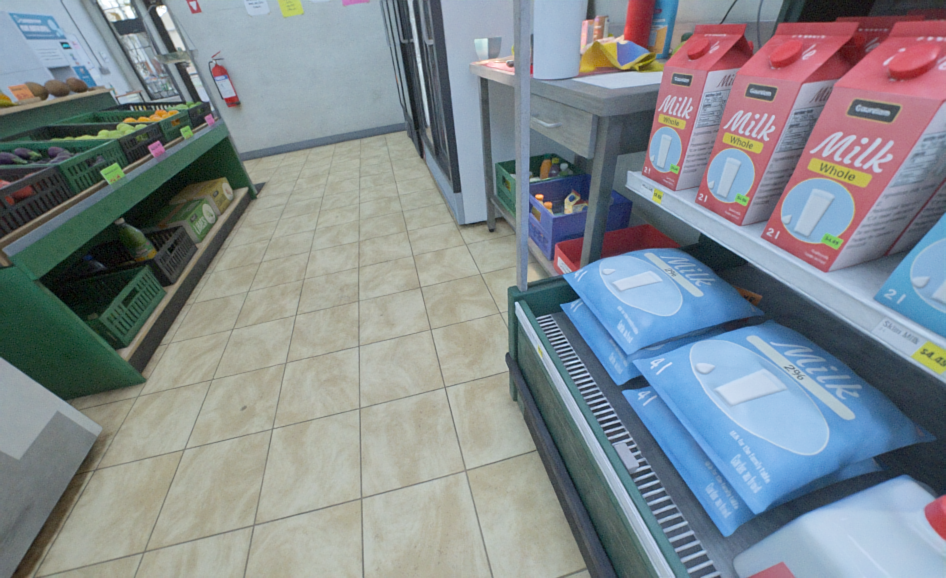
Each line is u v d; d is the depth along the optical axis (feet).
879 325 1.094
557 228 4.119
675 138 1.827
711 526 1.586
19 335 3.661
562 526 2.739
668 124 1.849
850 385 1.450
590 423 1.838
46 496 3.021
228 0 10.426
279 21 11.045
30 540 2.815
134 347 4.530
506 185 5.762
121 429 3.912
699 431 1.522
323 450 3.490
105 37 18.348
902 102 0.956
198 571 2.715
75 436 3.415
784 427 1.343
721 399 1.489
